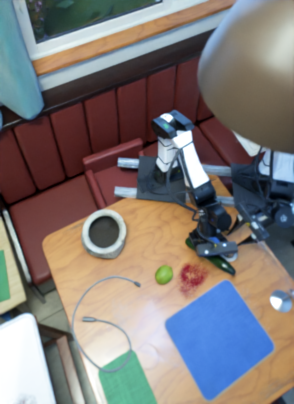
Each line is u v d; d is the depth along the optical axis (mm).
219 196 1564
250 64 387
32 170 1793
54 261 1446
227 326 1328
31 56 1504
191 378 1249
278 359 1282
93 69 1653
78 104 1633
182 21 1640
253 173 1514
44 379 1265
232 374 1254
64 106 1577
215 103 439
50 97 1579
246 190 1574
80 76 1648
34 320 1344
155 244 1482
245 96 403
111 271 1426
